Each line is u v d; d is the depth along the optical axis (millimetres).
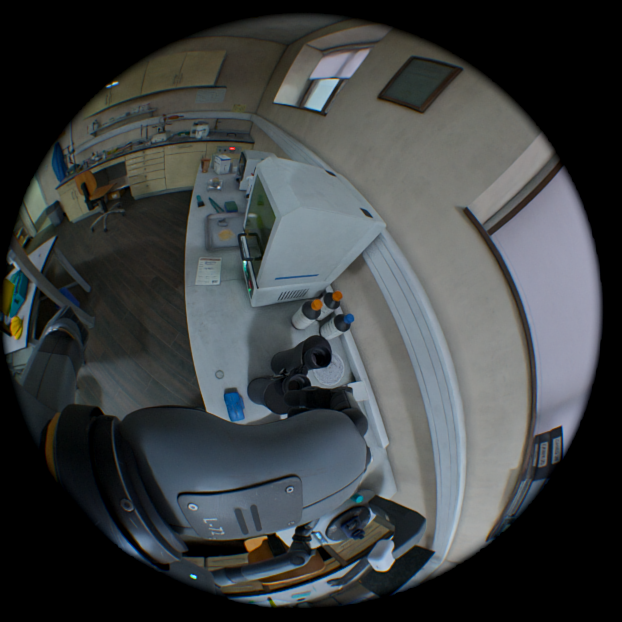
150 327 1091
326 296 649
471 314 309
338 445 51
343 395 98
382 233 470
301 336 703
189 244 669
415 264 444
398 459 535
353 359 705
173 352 1112
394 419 575
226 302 639
